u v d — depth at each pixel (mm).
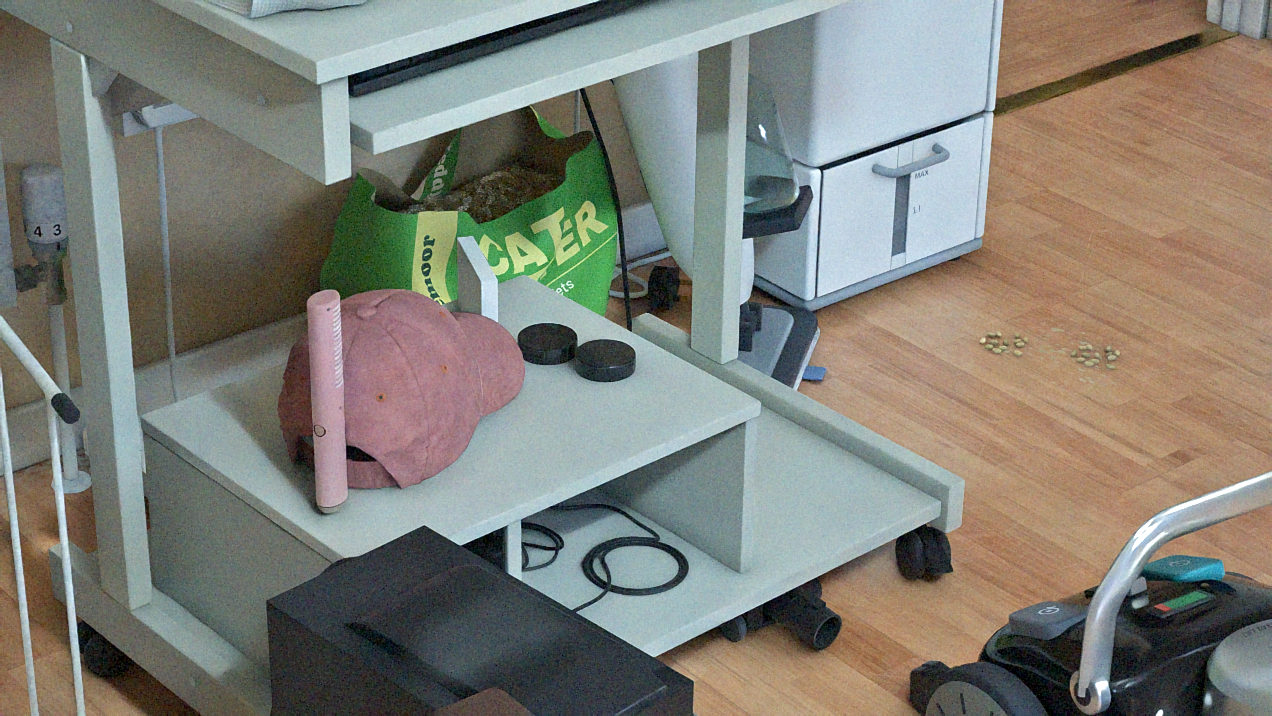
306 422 2318
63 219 2738
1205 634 2235
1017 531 2833
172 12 2077
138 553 2444
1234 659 2158
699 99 2785
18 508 2849
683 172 2986
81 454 2949
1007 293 3319
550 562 2578
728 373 2889
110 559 2459
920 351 3183
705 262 2859
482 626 2021
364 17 2000
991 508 2873
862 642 2649
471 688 1952
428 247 2872
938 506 2691
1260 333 3234
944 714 2347
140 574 2455
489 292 2540
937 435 3009
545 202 2947
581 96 3248
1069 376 3134
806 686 2582
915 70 3188
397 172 3112
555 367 2541
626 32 2171
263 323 3071
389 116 2015
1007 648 2328
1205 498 2178
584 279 3036
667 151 2978
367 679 2007
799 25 3085
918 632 2665
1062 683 2255
